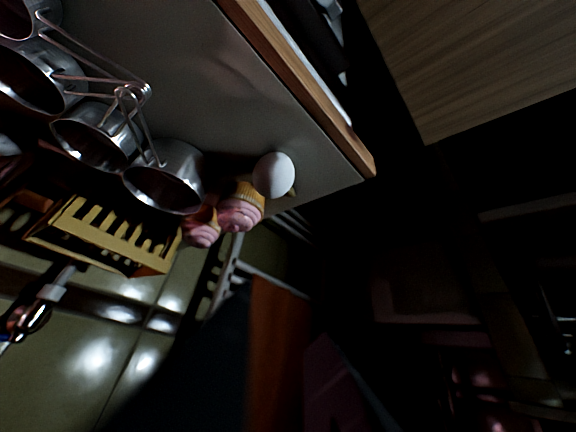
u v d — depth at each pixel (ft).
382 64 3.189
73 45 0.604
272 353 2.004
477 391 3.405
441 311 2.747
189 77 0.625
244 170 0.890
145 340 1.713
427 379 3.832
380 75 3.304
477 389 3.416
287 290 2.373
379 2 0.626
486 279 2.341
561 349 2.273
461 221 2.800
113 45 0.588
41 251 1.477
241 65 0.580
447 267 2.988
